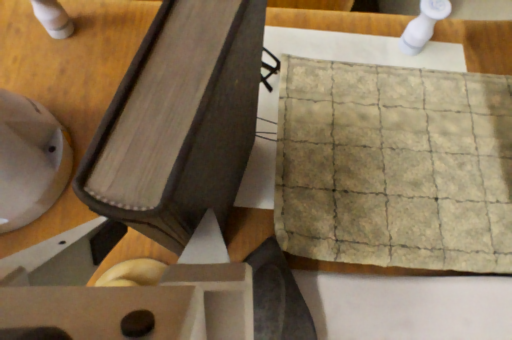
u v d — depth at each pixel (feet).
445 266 0.956
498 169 1.057
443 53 1.264
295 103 1.101
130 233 0.992
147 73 0.420
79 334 0.202
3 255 0.955
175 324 0.210
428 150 1.067
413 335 0.913
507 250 0.971
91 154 0.371
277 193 0.991
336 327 0.924
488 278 0.928
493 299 0.906
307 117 1.086
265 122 1.133
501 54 1.276
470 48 1.280
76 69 1.168
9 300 0.236
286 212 0.970
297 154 1.042
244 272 0.292
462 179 1.039
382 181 1.025
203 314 0.251
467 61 1.259
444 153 1.066
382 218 0.987
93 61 1.182
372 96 1.123
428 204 1.007
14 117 0.860
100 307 0.227
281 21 1.279
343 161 1.041
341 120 1.088
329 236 0.955
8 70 1.155
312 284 0.964
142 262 0.940
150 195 0.370
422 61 1.247
